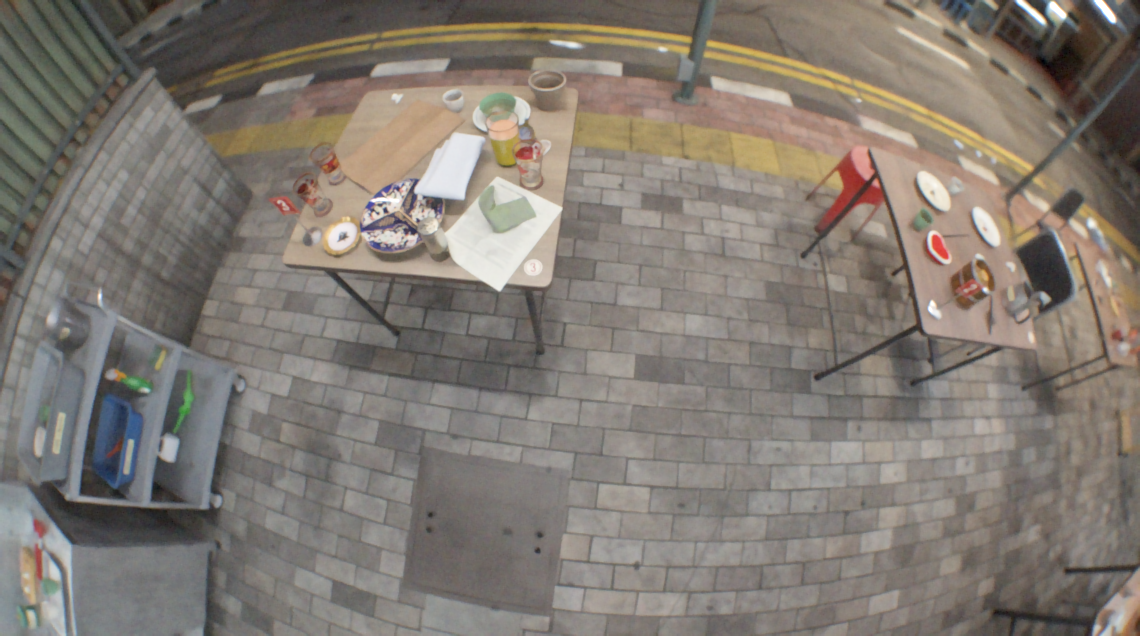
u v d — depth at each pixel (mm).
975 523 1201
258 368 1672
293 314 1771
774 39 2604
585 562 1352
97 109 922
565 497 1447
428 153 1127
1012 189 1897
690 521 1389
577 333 1696
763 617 1207
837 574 1239
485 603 1291
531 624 1258
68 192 834
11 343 615
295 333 1736
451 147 1031
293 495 1446
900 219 1012
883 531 1282
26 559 435
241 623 1183
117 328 1213
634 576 1319
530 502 1443
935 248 931
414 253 996
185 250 1628
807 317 1687
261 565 1310
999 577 1033
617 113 2197
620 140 2111
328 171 1043
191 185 1591
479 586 1318
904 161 1117
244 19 3432
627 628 1237
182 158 1483
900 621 1087
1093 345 1451
